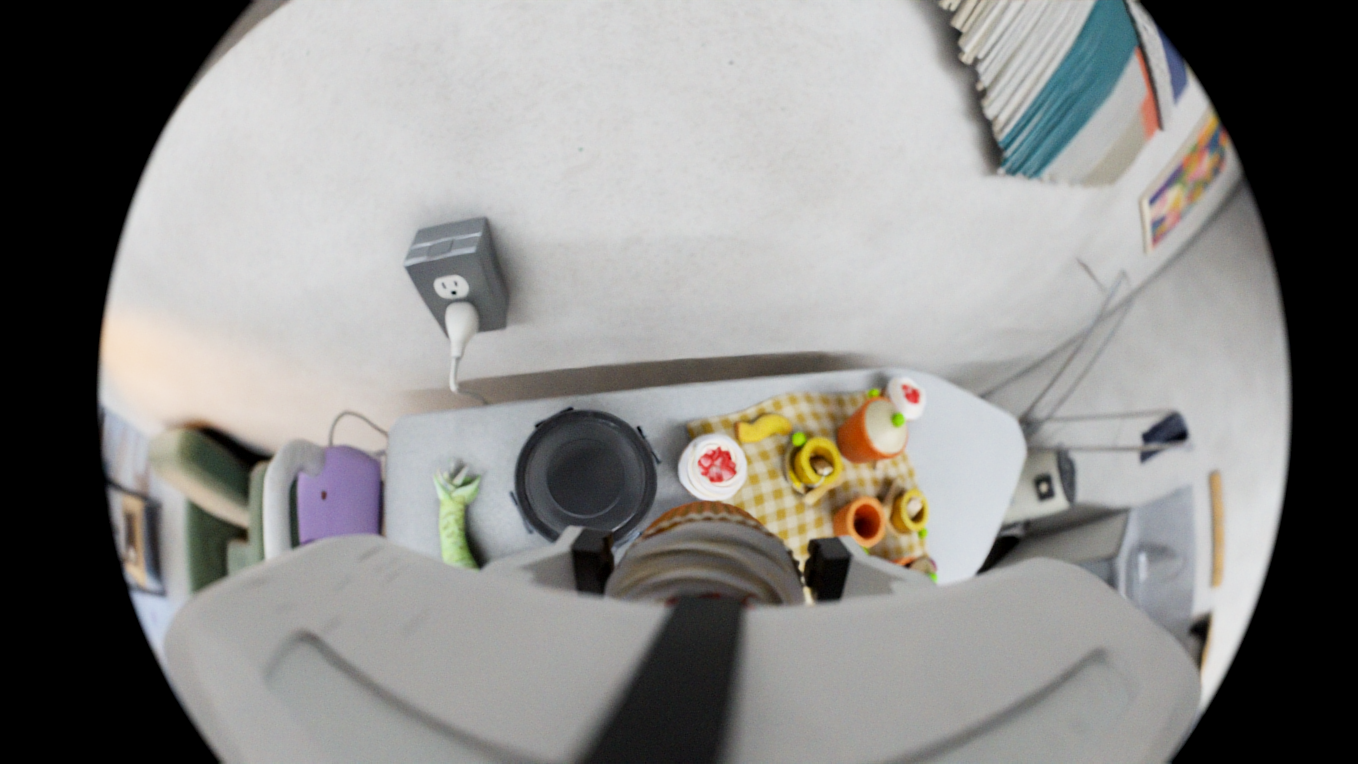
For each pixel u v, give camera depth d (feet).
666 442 1.201
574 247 1.023
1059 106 0.381
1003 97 0.458
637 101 0.616
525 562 0.253
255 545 0.943
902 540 1.233
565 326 1.402
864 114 0.688
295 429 1.380
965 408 1.662
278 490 0.450
